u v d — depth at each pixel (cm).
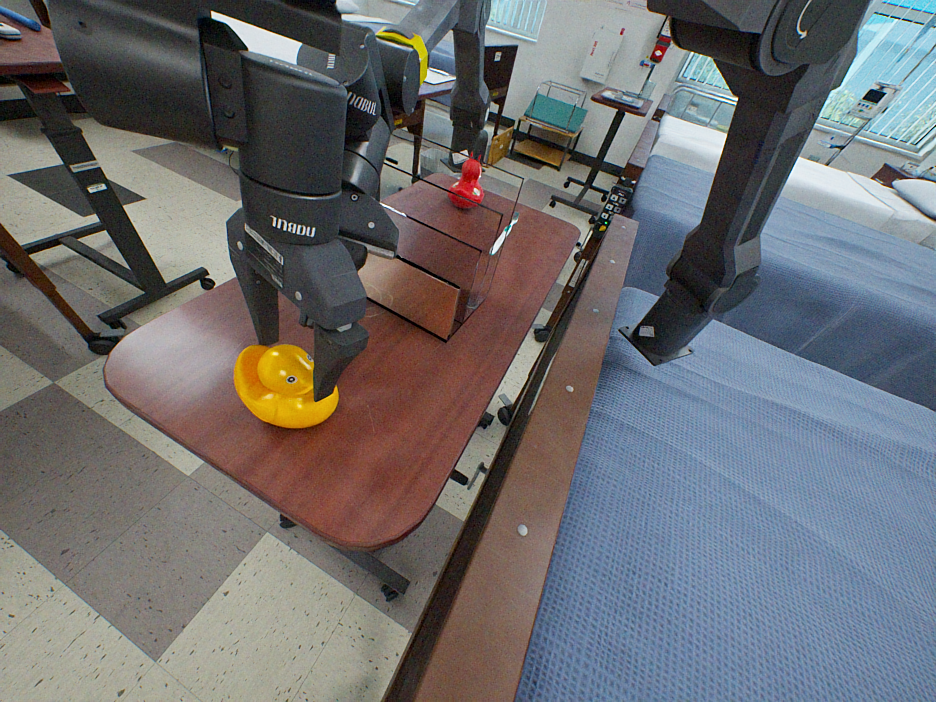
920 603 39.9
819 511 45.8
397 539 28.4
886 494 49.8
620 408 51.7
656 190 133.4
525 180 313.1
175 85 14.6
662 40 287.6
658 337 47.8
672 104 345.9
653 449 47.6
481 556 24.0
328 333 23.0
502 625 21.6
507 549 24.6
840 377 67.1
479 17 48.3
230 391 34.1
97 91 14.1
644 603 34.7
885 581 40.9
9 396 105.9
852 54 23.0
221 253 168.7
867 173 315.8
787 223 135.5
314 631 82.7
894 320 102.9
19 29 91.7
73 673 71.5
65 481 93.8
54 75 85.3
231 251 27.0
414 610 89.0
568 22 314.8
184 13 13.8
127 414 108.8
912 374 108.7
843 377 67.3
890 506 48.4
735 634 34.1
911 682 34.4
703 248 38.9
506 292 53.9
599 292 50.0
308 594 87.2
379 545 28.0
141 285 127.9
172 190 197.6
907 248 144.0
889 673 34.5
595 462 44.8
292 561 91.2
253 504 98.4
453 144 81.3
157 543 88.5
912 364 107.3
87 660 73.1
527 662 30.3
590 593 34.4
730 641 33.6
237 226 23.6
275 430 32.2
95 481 95.1
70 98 235.5
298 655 79.5
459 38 58.2
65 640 74.4
